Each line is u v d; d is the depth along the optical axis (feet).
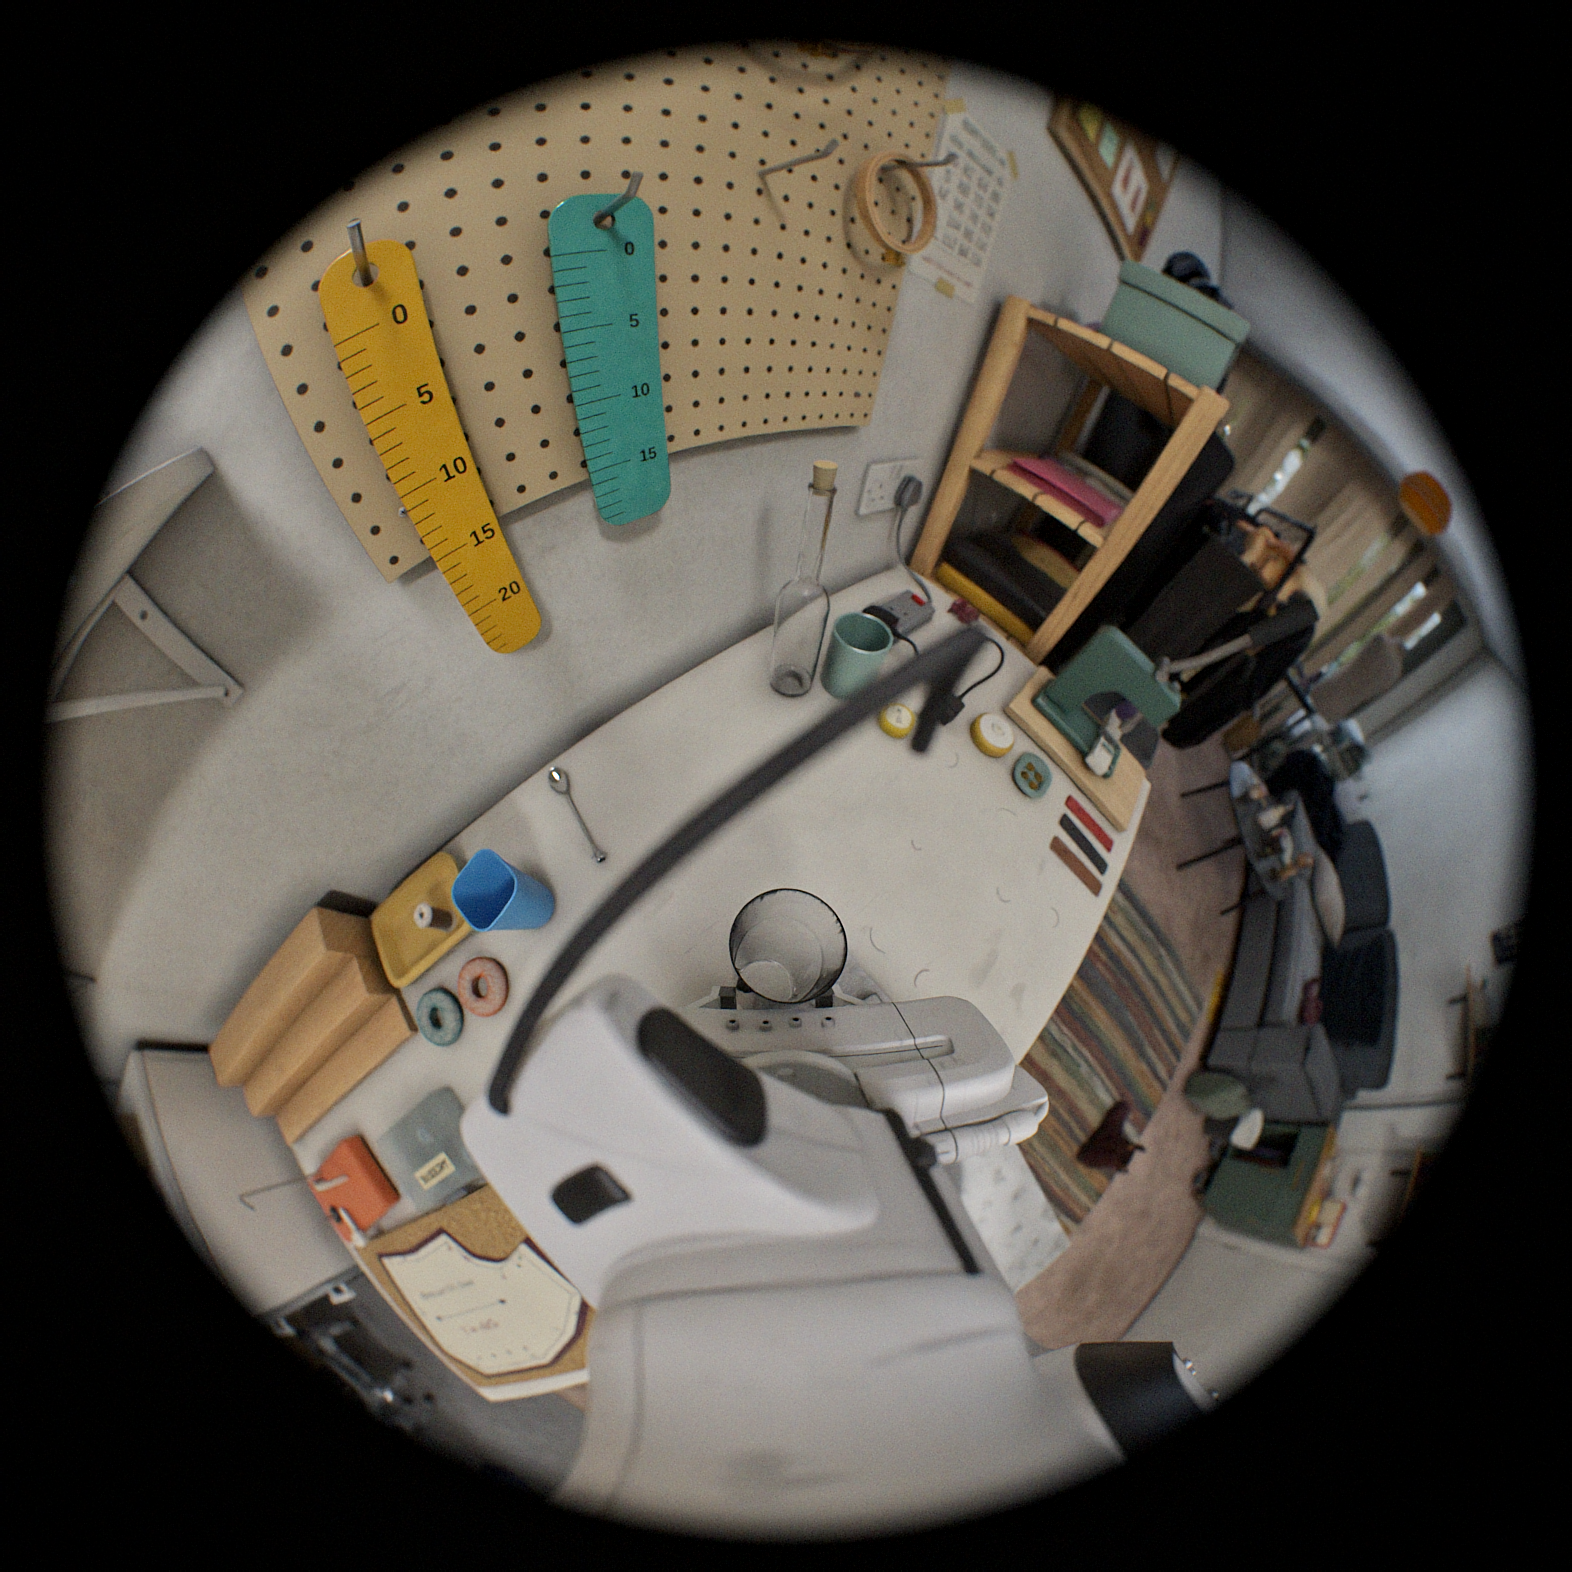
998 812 1.506
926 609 1.863
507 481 0.572
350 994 0.728
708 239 0.313
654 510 0.833
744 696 1.618
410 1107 0.737
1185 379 0.547
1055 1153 2.581
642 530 1.013
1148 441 1.993
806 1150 0.173
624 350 0.444
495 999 0.952
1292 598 1.425
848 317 0.653
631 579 1.136
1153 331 0.480
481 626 0.719
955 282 0.648
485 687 0.997
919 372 1.040
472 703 0.993
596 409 0.523
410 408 0.272
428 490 0.412
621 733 1.485
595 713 1.488
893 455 1.425
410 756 0.904
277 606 0.335
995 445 1.817
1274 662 1.824
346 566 0.437
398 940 0.990
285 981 0.565
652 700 1.566
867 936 1.248
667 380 0.609
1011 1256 0.887
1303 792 3.699
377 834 0.934
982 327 0.904
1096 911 1.350
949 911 1.309
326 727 0.600
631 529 0.983
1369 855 2.108
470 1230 0.547
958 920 1.297
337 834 0.780
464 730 1.030
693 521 1.117
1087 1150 2.477
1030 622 2.087
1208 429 0.566
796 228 0.340
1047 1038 3.192
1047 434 2.064
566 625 1.082
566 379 0.469
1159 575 3.255
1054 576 2.438
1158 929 3.810
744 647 1.742
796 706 1.621
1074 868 1.418
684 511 1.061
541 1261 0.557
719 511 1.152
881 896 1.313
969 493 2.146
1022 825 1.492
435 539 0.493
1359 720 3.258
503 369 0.365
